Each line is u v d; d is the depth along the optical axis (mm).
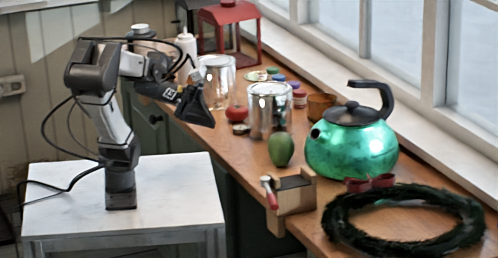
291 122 2924
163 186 2672
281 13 3608
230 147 2880
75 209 2573
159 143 3408
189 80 2704
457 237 2324
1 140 4217
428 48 2805
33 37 4085
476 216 2408
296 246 3043
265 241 2996
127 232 2486
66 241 2482
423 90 2877
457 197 2500
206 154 2833
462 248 2342
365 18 3140
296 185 2508
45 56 4135
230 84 3094
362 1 3117
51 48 4130
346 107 2708
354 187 2514
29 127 4236
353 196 2520
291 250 3042
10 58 4087
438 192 2521
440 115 2827
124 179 2608
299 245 3045
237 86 3272
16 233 3970
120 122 2546
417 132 2818
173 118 3128
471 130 2716
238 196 2910
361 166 2626
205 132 2972
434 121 2861
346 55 3233
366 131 2634
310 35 3425
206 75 3066
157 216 2532
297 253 3047
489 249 2362
